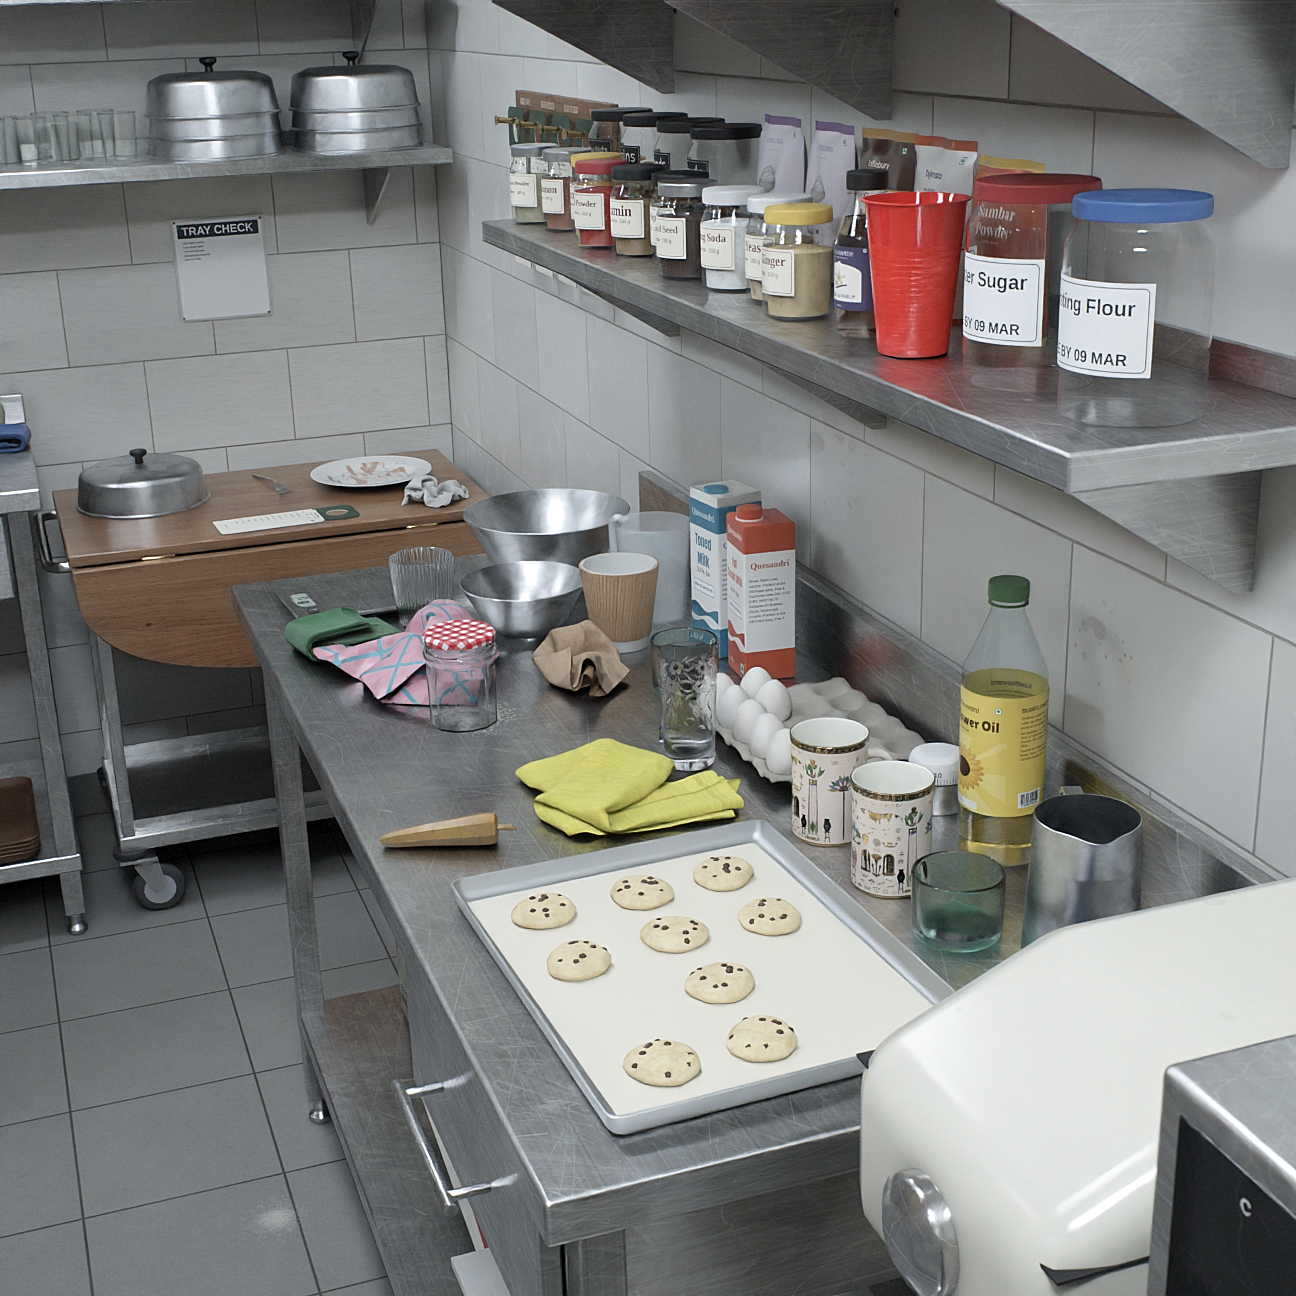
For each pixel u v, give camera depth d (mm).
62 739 4065
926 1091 1077
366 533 3598
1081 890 1566
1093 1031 1059
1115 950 1115
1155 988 1073
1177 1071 654
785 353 1719
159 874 3661
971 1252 1010
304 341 3979
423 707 2236
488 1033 1535
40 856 3552
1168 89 1358
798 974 1605
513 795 1986
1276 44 1378
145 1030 3268
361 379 4047
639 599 2370
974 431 1407
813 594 2314
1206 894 1606
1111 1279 957
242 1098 3058
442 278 4123
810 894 1745
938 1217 1027
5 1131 2988
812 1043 1501
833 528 2297
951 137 1892
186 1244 2705
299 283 3938
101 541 3468
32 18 3607
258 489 3800
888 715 2123
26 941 3590
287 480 3863
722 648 2363
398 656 2276
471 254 3776
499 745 2118
